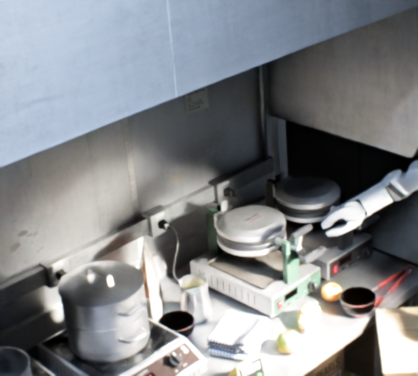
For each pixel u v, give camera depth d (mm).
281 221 3046
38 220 2853
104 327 2607
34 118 1590
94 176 2963
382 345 2759
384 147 3114
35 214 2838
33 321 2917
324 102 3247
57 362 2724
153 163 3132
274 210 3113
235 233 2993
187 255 3343
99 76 1665
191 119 3201
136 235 3130
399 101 2991
